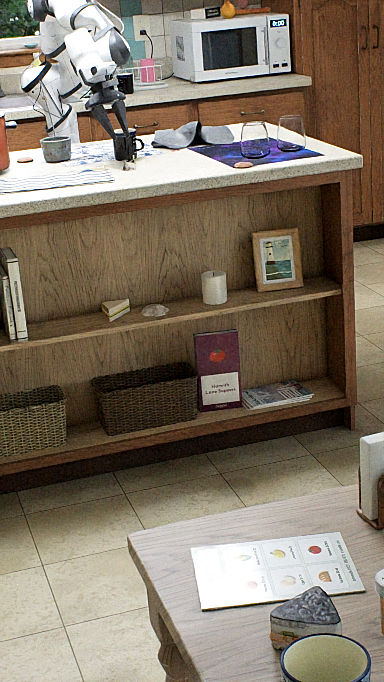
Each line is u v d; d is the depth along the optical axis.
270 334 3.614
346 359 3.496
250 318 3.575
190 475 3.393
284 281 3.485
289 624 1.276
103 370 3.476
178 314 3.331
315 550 1.495
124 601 2.763
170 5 5.508
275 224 3.501
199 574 1.460
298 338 3.650
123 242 3.368
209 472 3.402
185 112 5.079
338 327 3.562
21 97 5.291
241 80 5.254
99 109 3.311
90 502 3.275
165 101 5.005
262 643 1.311
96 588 2.829
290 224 3.516
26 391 3.403
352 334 3.475
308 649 1.110
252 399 3.550
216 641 1.322
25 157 3.605
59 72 3.923
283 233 3.459
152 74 5.224
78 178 3.242
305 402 3.532
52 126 3.948
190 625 1.357
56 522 3.175
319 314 3.646
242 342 3.592
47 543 3.065
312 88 5.371
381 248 5.652
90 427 3.473
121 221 3.346
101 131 5.010
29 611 2.753
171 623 1.371
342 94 5.429
